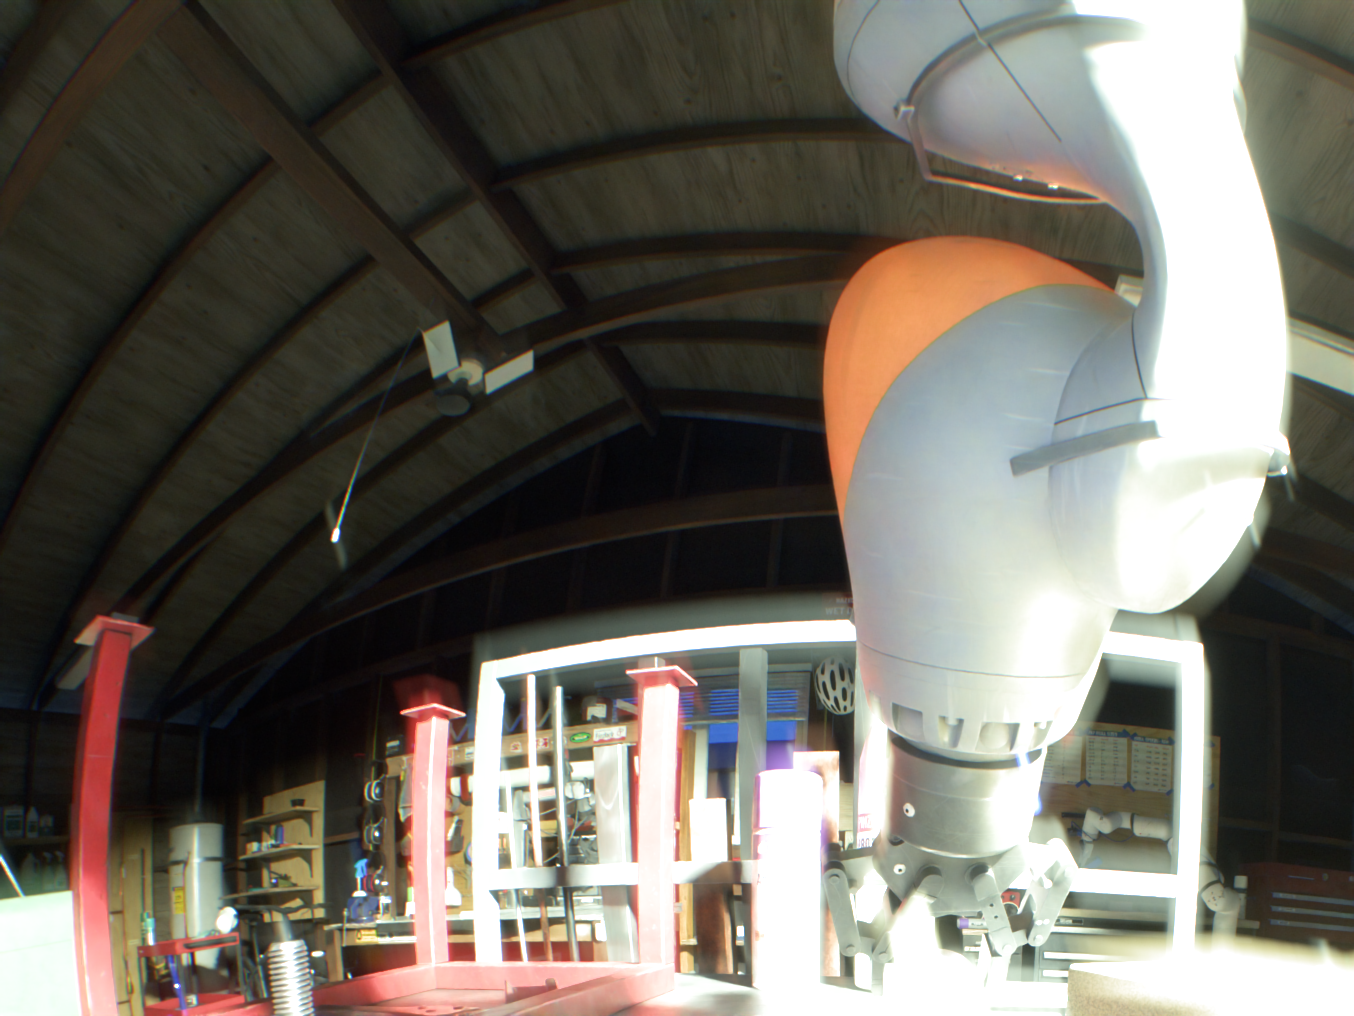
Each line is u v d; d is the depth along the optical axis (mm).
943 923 3222
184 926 2413
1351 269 761
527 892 2962
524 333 890
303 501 1663
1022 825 282
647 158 708
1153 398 109
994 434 131
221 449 899
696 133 612
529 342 903
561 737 641
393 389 881
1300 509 2196
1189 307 90
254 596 1929
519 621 2848
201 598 1631
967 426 132
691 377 2250
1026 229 1113
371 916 2362
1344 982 244
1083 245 1136
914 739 239
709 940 721
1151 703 2992
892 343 124
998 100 51
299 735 2901
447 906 3085
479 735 631
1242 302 89
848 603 2638
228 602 1863
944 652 200
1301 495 1980
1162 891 677
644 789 496
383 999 451
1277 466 154
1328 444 1702
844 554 2830
